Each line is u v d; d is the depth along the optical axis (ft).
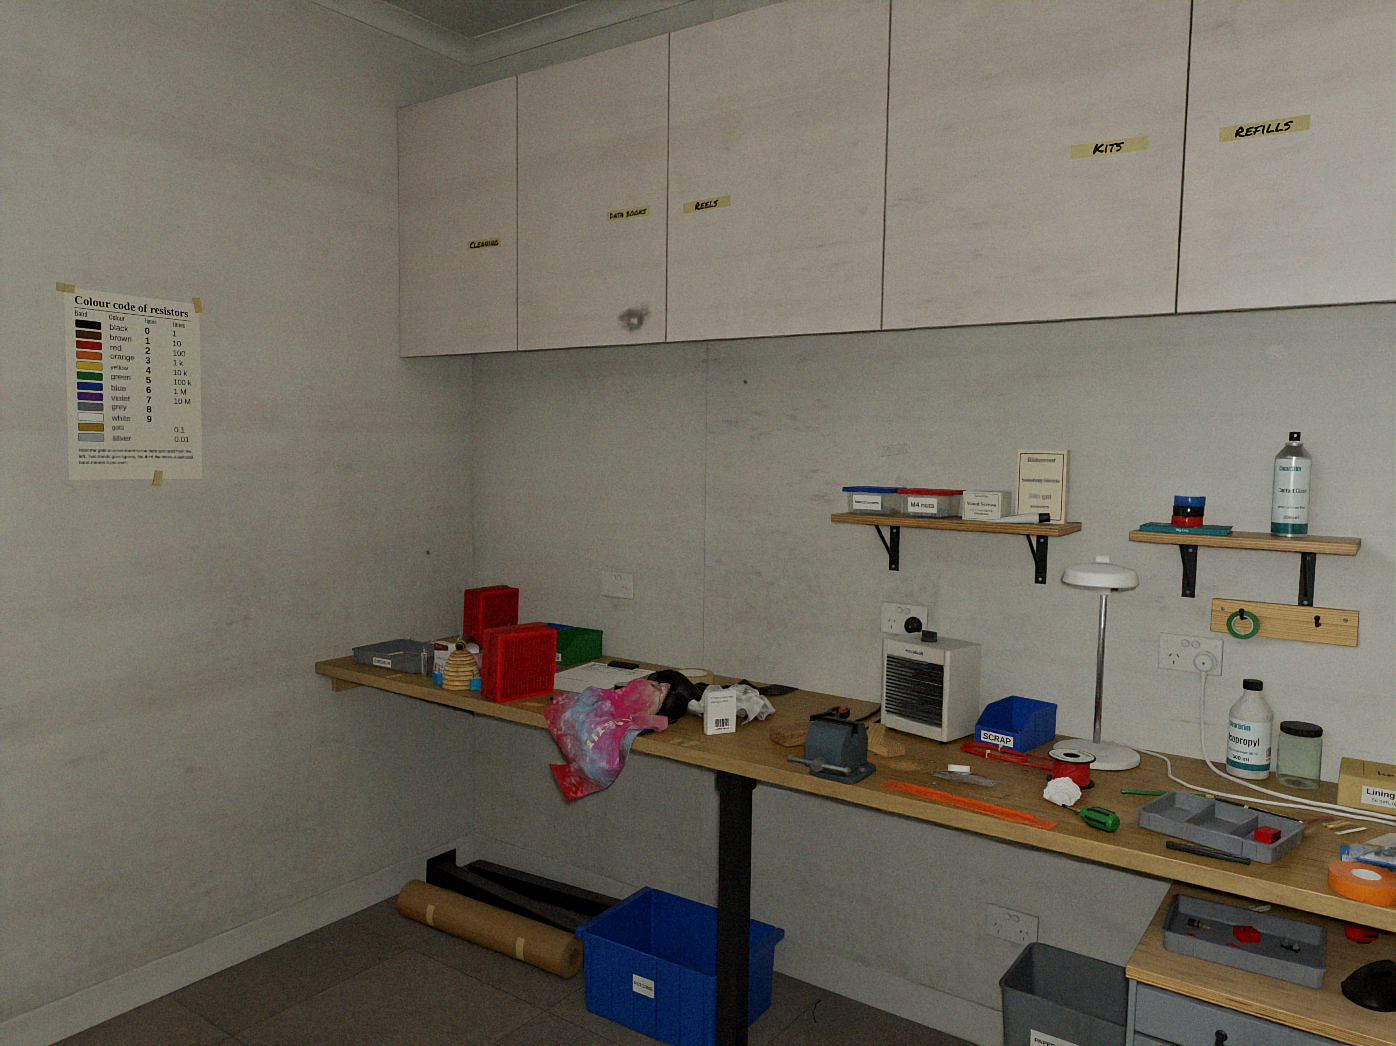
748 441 8.452
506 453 10.121
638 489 9.167
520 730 10.244
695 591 8.864
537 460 9.878
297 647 8.891
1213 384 6.407
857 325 6.820
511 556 10.168
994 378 7.216
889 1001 7.959
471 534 10.462
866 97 6.683
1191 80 5.566
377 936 9.073
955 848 7.603
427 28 9.503
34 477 7.115
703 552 8.789
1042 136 6.045
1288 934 5.505
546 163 8.361
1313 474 6.122
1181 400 6.519
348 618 9.303
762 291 7.234
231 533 8.330
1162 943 5.450
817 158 6.918
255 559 8.517
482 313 8.905
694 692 7.886
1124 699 6.834
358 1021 7.747
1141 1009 5.161
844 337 7.881
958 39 6.304
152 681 7.874
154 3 7.583
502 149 8.643
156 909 8.008
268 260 8.451
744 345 8.418
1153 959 5.277
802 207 7.007
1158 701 6.710
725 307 7.425
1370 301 5.156
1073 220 5.971
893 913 7.936
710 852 8.942
